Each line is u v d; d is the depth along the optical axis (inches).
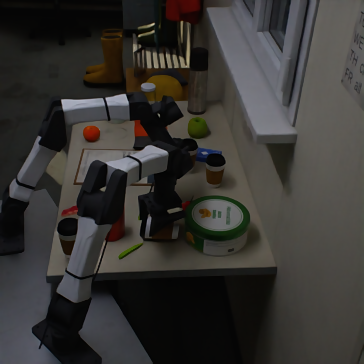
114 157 74.25
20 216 67.09
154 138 60.88
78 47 187.13
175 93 111.26
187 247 59.39
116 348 51.56
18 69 169.59
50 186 117.96
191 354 82.46
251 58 63.98
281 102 50.28
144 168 50.01
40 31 198.32
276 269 57.43
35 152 58.62
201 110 85.54
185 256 58.17
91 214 47.27
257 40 59.38
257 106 53.51
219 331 86.16
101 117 58.12
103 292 57.36
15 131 137.52
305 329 48.67
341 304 40.05
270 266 57.32
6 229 63.24
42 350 51.30
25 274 59.38
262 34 59.26
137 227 62.04
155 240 60.23
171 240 60.30
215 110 87.49
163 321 87.48
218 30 71.85
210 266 57.00
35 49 183.86
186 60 146.92
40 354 50.94
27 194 61.22
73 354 50.49
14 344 51.84
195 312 89.21
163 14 131.95
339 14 39.39
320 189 43.54
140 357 50.79
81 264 47.59
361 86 35.35
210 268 56.78
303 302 48.90
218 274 57.22
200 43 116.58
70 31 199.80
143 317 88.06
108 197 45.98
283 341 56.05
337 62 39.71
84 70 171.13
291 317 52.83
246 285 73.61
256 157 65.61
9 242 63.07
